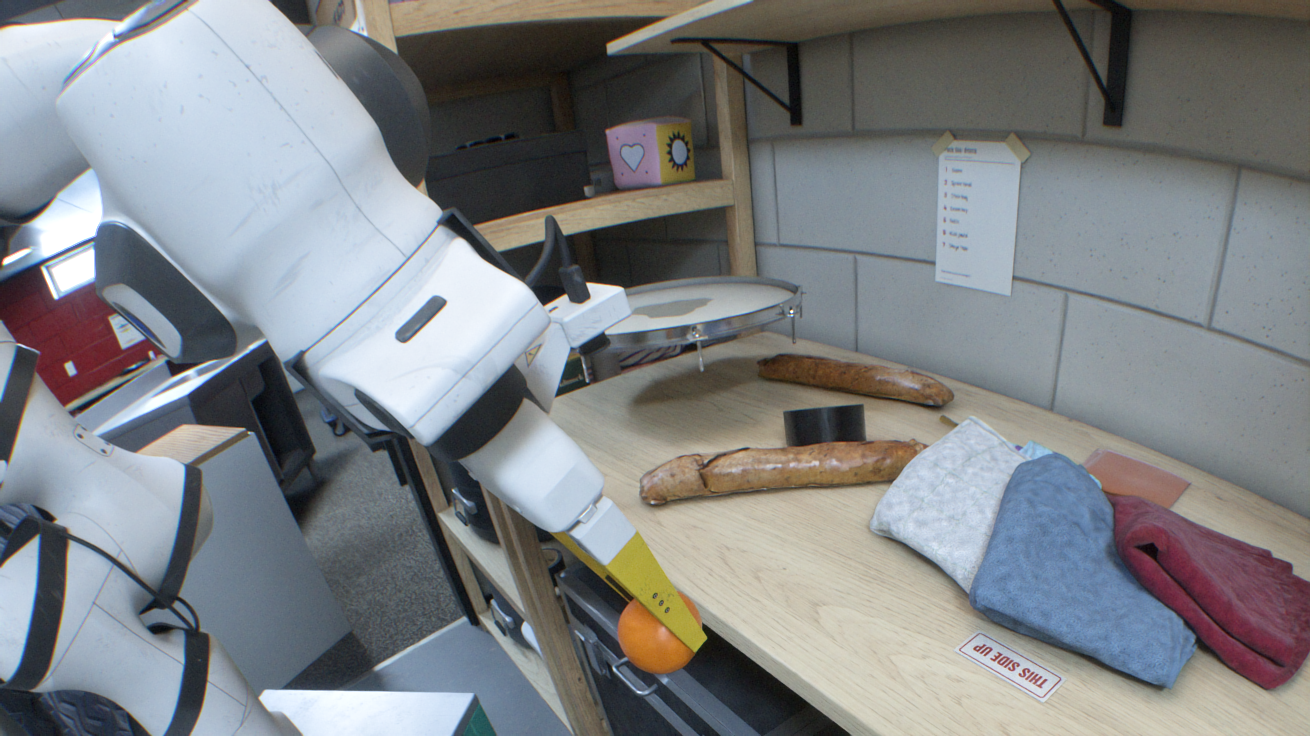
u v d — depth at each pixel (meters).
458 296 0.188
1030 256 0.778
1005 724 0.467
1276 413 0.654
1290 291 0.563
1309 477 0.661
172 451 1.470
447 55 0.797
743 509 0.696
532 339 0.200
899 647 0.528
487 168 0.786
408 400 0.181
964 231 0.823
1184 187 0.580
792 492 0.719
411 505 2.684
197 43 0.095
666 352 1.292
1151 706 0.473
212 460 1.395
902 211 0.875
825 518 0.675
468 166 0.765
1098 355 0.793
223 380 2.122
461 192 0.783
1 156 0.137
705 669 0.945
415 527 2.521
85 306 3.116
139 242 0.139
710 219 1.178
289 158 0.134
